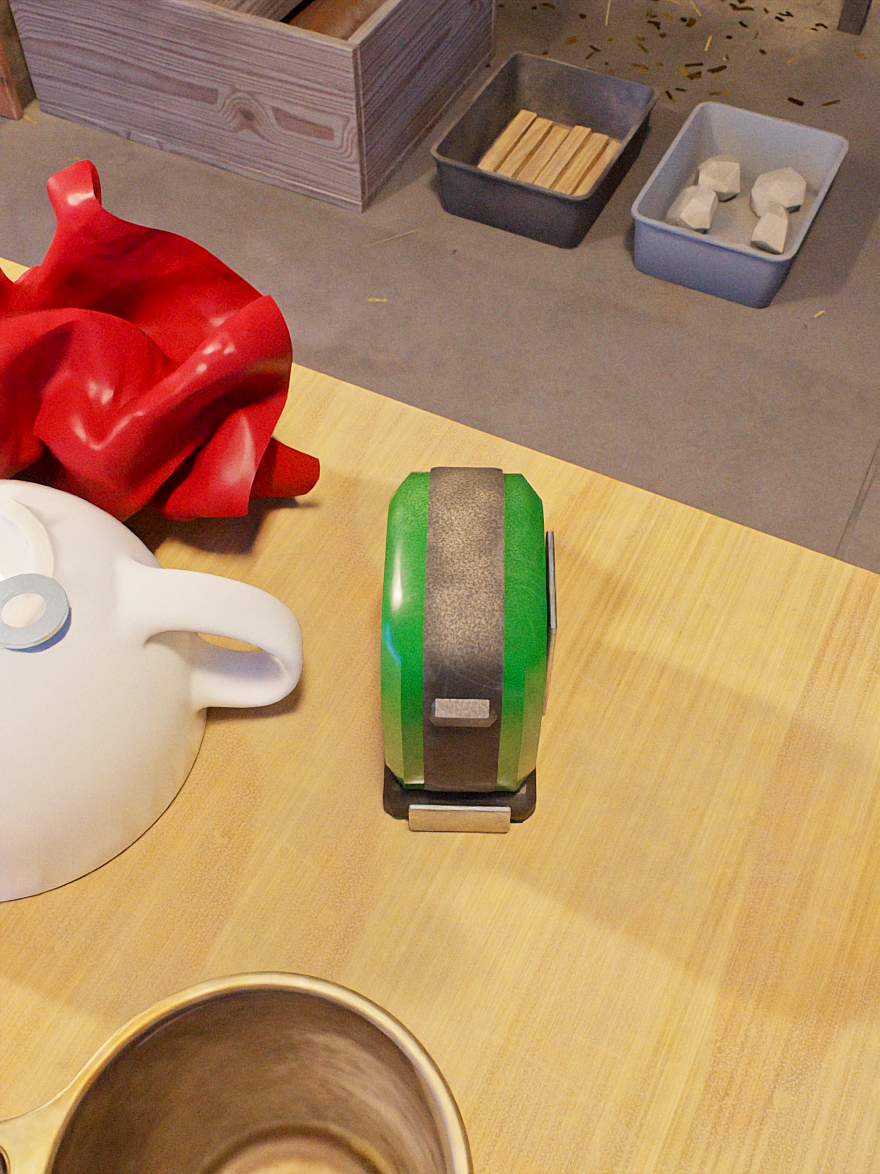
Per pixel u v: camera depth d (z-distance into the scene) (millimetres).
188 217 1839
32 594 285
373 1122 266
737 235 1800
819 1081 284
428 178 1891
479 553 282
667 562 372
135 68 1833
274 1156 275
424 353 1665
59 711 282
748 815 323
